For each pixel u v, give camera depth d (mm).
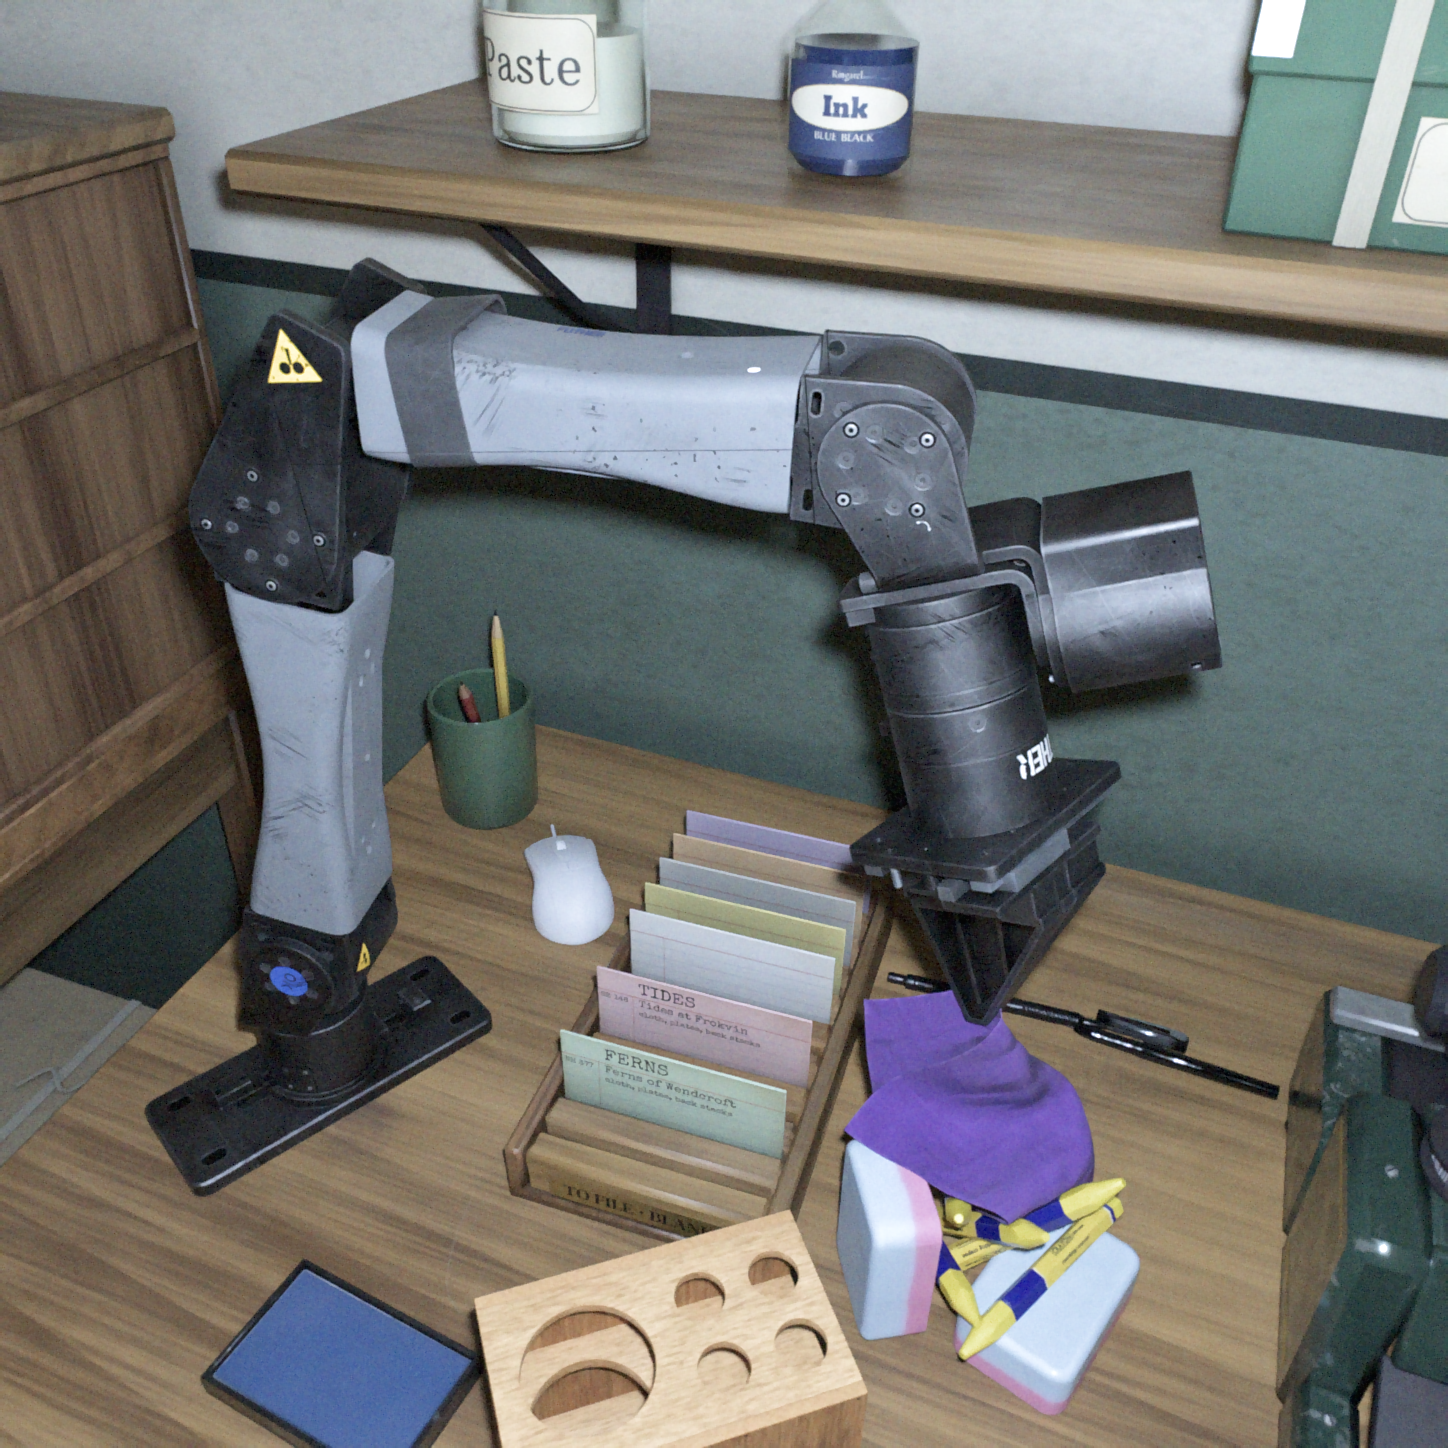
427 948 869
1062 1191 623
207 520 535
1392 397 752
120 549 973
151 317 957
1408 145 498
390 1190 715
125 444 960
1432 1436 551
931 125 724
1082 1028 807
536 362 485
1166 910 909
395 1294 665
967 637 501
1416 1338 546
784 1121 683
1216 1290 673
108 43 941
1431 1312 540
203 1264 678
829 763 1038
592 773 1031
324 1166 728
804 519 488
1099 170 635
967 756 515
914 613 505
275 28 888
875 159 592
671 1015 742
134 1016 1341
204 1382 616
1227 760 909
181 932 1513
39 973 1390
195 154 963
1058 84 732
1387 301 496
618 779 1025
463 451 500
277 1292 650
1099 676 497
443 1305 660
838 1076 756
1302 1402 581
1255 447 794
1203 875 965
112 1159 730
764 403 464
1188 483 484
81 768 981
